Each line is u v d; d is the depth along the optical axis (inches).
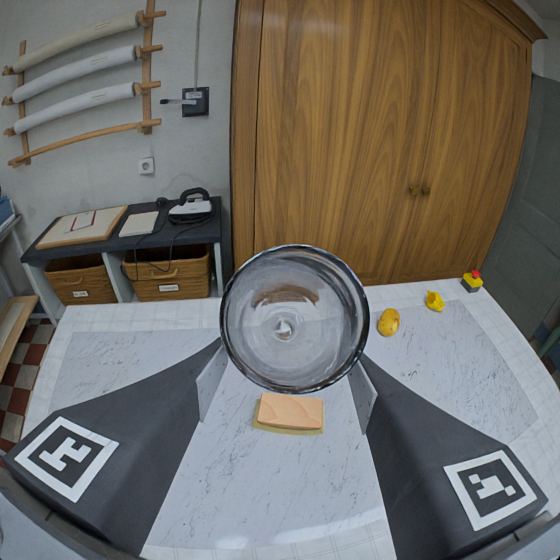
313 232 37.64
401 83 25.79
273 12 18.89
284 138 29.21
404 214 38.30
